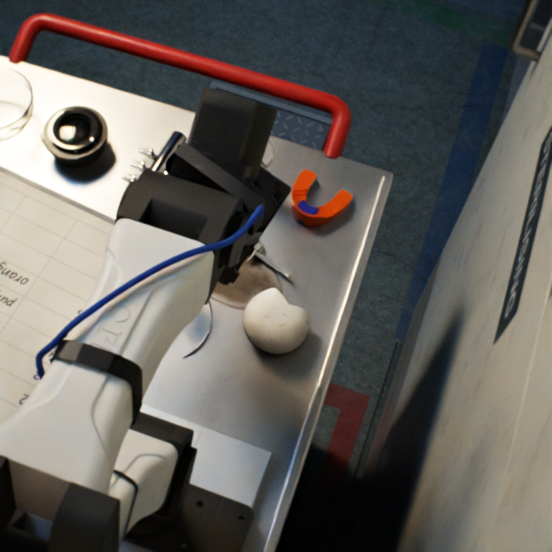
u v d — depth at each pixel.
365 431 1.917
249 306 0.929
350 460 1.885
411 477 1.076
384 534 1.135
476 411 0.797
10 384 0.903
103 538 0.434
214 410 0.911
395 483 1.218
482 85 2.380
